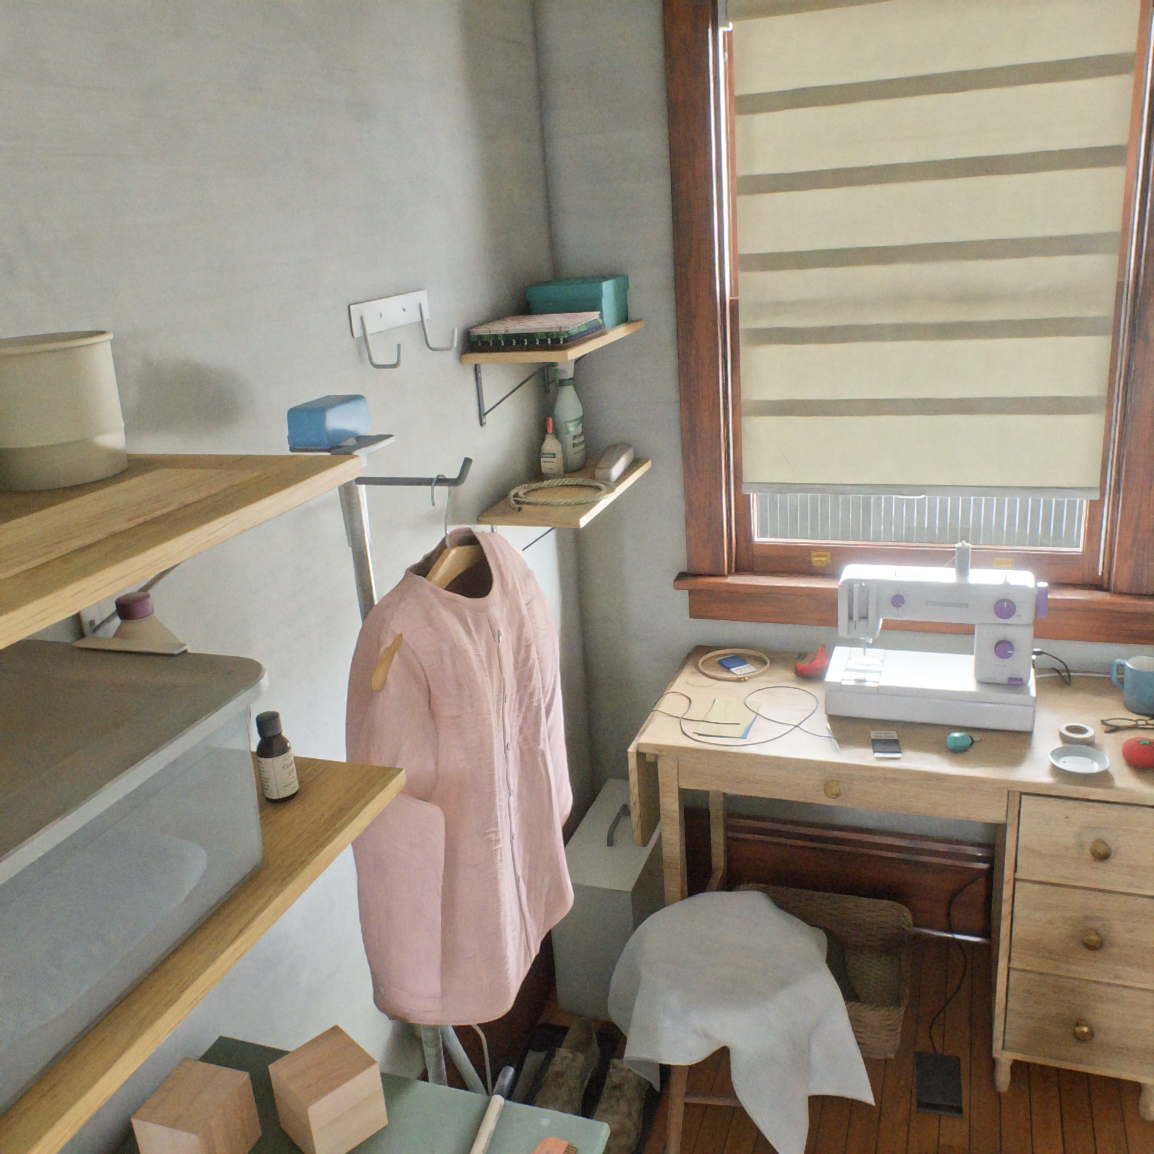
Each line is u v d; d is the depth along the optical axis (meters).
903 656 2.284
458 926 1.371
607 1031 2.474
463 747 1.317
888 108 2.165
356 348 1.710
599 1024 2.498
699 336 2.409
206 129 1.359
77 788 0.758
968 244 2.195
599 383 2.544
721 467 2.492
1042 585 2.083
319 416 1.417
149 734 0.840
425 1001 1.308
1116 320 2.165
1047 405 2.243
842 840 2.709
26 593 0.698
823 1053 1.935
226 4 1.384
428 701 1.327
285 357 1.536
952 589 2.095
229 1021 1.482
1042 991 2.100
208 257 1.373
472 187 2.072
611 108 2.329
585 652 2.799
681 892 2.326
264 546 1.509
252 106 1.442
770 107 2.237
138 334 1.265
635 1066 1.934
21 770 0.798
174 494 0.917
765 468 2.489
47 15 1.123
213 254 1.382
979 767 1.998
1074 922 2.030
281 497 0.921
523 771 1.542
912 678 2.180
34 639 1.143
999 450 2.304
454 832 1.333
